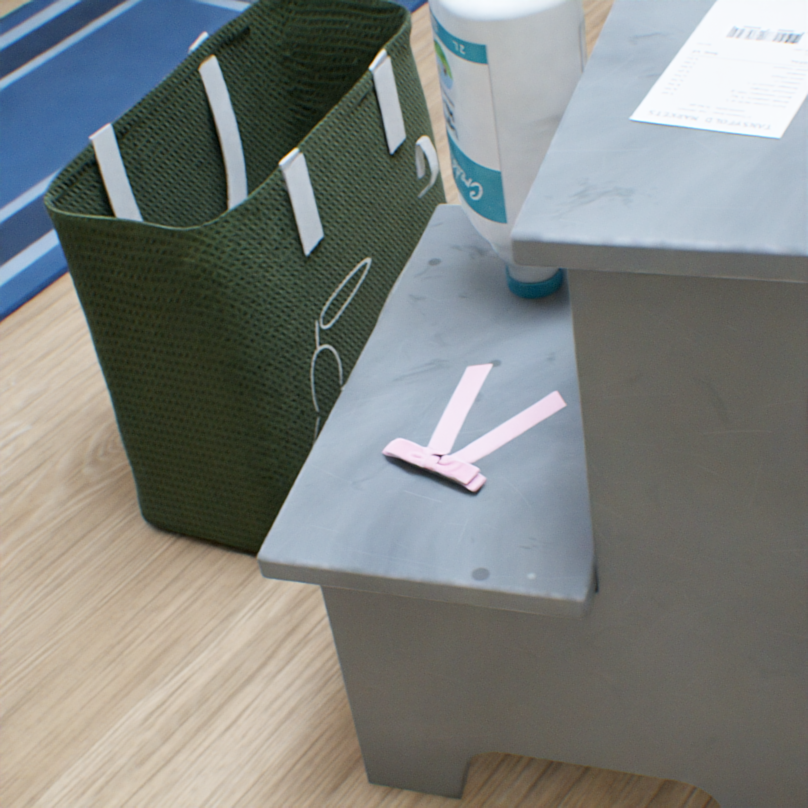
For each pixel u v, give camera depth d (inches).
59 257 69.45
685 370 33.08
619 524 36.48
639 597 37.82
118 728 49.01
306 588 52.43
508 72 39.71
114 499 57.15
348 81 57.51
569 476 40.12
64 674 51.03
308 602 51.94
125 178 51.57
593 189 31.69
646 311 32.41
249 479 51.30
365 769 46.52
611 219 30.80
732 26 35.87
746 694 38.88
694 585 37.02
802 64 34.17
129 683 50.35
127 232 46.42
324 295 50.48
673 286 31.82
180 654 50.98
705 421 33.79
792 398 32.73
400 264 55.13
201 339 47.96
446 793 45.26
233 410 49.60
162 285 47.21
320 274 50.09
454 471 40.21
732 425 33.65
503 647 40.46
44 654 51.82
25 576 54.74
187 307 47.25
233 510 52.65
